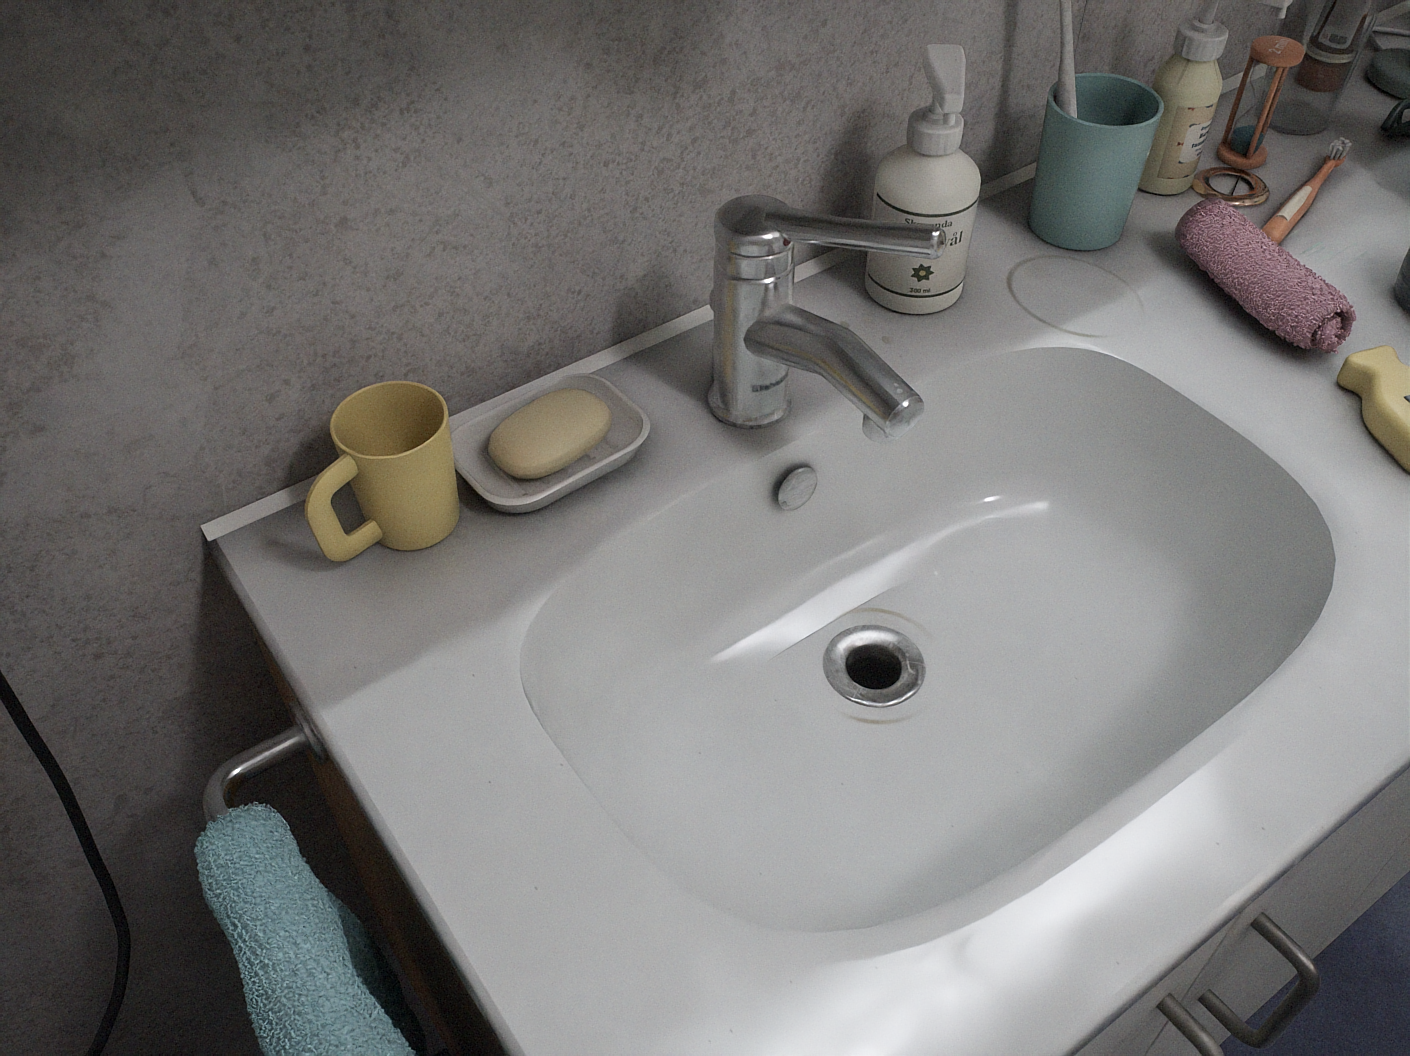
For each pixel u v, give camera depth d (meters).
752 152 0.785
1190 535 0.818
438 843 0.572
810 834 0.717
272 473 0.712
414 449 0.640
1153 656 0.800
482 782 0.594
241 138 0.583
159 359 0.626
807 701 0.782
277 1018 0.570
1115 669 0.796
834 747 0.758
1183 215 0.865
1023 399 0.854
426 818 0.581
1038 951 0.536
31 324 0.577
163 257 0.595
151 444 0.653
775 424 0.770
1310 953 1.026
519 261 0.726
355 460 0.641
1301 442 0.758
